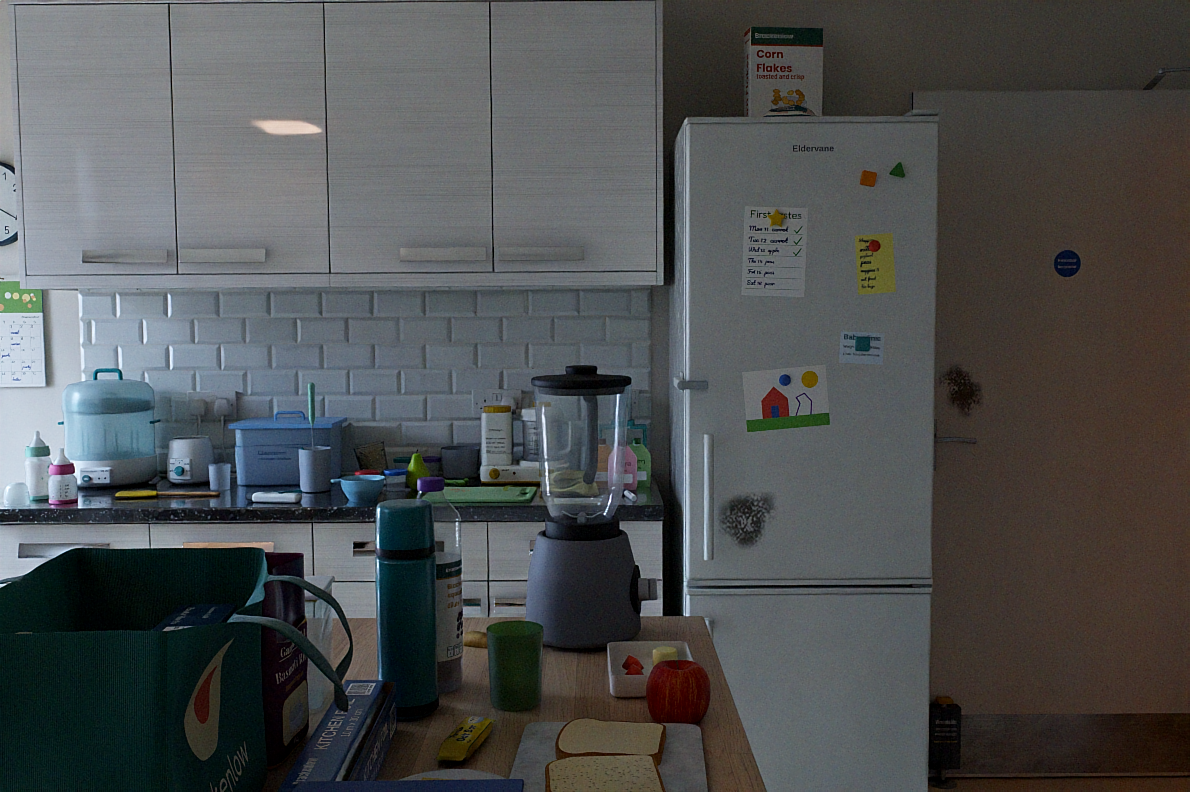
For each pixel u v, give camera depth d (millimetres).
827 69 3380
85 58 3066
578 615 1621
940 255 3302
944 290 3310
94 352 3438
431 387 3446
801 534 2799
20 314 3423
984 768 3417
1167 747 3413
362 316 3433
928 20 3370
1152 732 3409
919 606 2813
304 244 3103
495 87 3071
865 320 2759
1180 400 3334
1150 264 3304
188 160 3086
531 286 3424
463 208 3096
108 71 3068
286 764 1232
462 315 3432
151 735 853
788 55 3109
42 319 3424
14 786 845
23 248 3104
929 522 2797
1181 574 3374
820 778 2846
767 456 2785
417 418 3454
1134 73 3382
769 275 2751
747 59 3131
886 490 2791
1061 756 3415
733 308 2757
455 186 3091
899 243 2745
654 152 3084
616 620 1637
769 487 2790
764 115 2868
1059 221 3295
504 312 3429
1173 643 3389
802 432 2780
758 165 2731
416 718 1365
